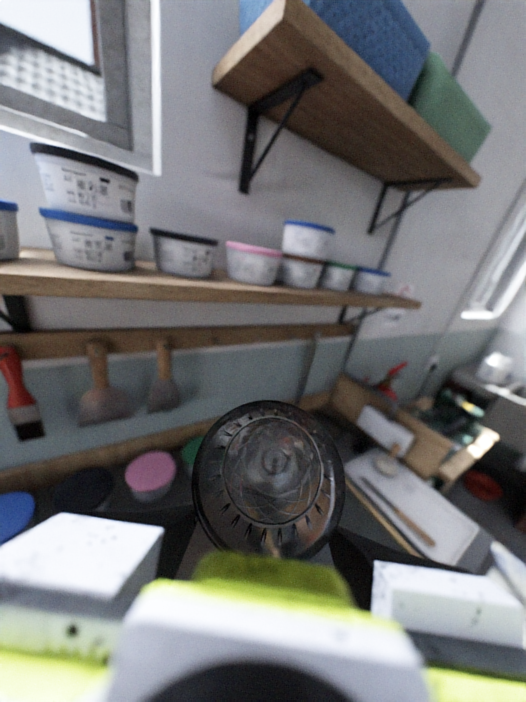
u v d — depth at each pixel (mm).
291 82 334
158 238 348
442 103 415
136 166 427
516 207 1181
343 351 957
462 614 68
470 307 1667
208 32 361
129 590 64
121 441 603
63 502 466
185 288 320
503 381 1857
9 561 61
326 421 941
